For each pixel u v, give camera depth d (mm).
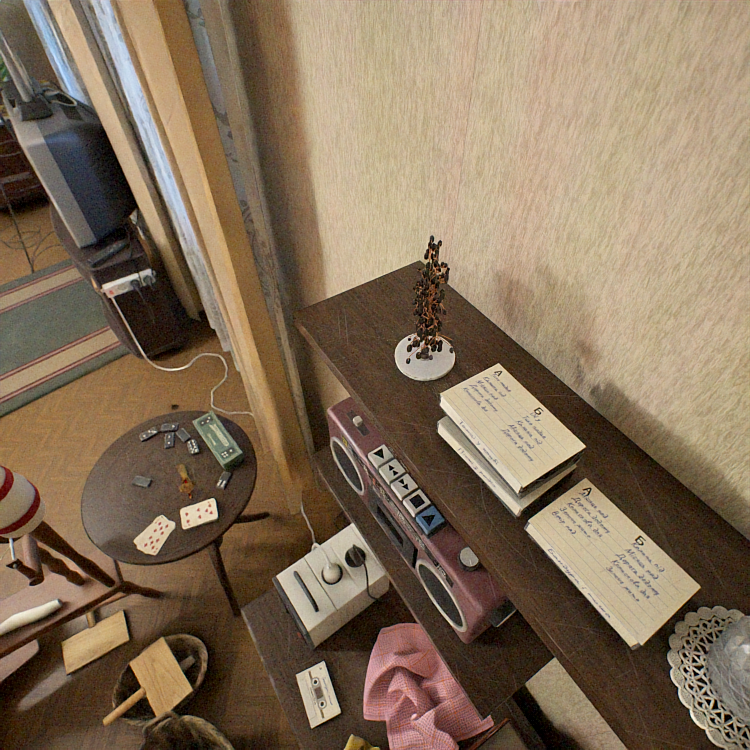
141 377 2402
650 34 319
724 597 388
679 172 340
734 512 419
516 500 407
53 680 1568
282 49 761
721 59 292
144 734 1299
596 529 390
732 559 407
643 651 363
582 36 357
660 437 453
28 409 2277
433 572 667
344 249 885
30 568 1160
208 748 1447
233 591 1664
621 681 351
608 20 337
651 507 438
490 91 450
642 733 331
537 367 548
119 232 2153
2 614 1383
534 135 429
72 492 1999
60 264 2986
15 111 1784
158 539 1225
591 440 484
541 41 386
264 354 1286
